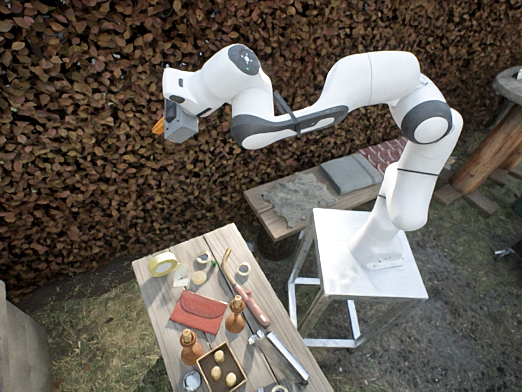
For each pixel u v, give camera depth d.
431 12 1.791
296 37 1.359
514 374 1.740
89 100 1.120
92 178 1.386
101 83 1.198
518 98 1.869
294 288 1.925
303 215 1.710
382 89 0.631
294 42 1.375
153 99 1.218
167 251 1.015
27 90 1.033
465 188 2.592
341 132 2.182
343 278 1.110
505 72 2.058
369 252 1.114
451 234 2.374
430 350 1.772
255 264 1.022
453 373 1.704
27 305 1.673
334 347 1.603
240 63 0.576
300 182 1.884
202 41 1.142
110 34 1.059
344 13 1.403
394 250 1.119
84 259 1.885
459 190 2.624
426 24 1.808
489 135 2.305
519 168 2.966
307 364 0.840
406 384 1.639
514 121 2.119
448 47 2.329
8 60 0.913
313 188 1.857
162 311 0.887
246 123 0.625
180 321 0.867
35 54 0.991
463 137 3.293
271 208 1.750
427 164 0.789
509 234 2.446
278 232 1.639
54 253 1.636
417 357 1.738
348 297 1.094
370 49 1.649
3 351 1.090
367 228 1.081
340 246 1.201
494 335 1.878
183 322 0.866
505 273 2.192
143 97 1.199
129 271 1.869
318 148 2.126
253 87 0.653
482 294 2.057
